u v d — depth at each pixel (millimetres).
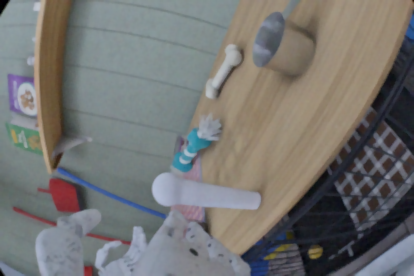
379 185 630
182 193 269
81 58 659
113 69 713
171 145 971
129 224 1354
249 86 423
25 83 551
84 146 918
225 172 453
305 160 239
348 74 190
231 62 480
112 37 636
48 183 1060
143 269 73
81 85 728
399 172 549
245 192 305
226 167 453
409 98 540
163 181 264
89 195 1152
